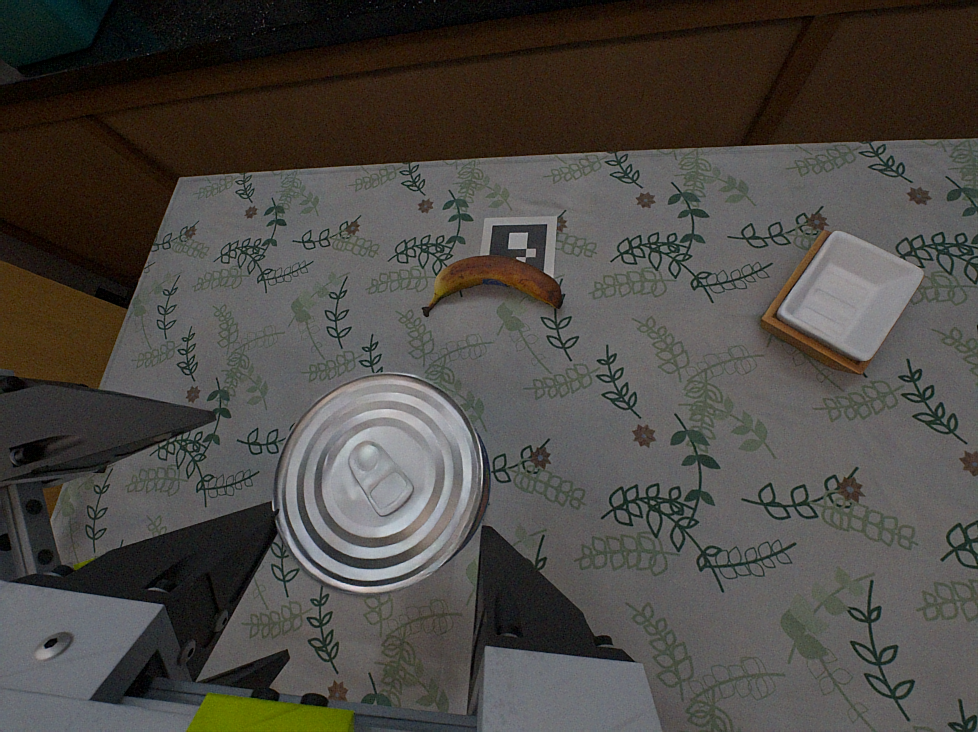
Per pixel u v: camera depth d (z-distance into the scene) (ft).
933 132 2.120
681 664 1.118
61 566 0.327
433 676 1.227
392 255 1.712
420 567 0.454
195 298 1.859
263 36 1.777
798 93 1.931
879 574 1.089
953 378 1.188
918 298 1.270
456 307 1.581
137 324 1.884
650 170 1.592
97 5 2.030
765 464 1.221
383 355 1.581
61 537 1.627
